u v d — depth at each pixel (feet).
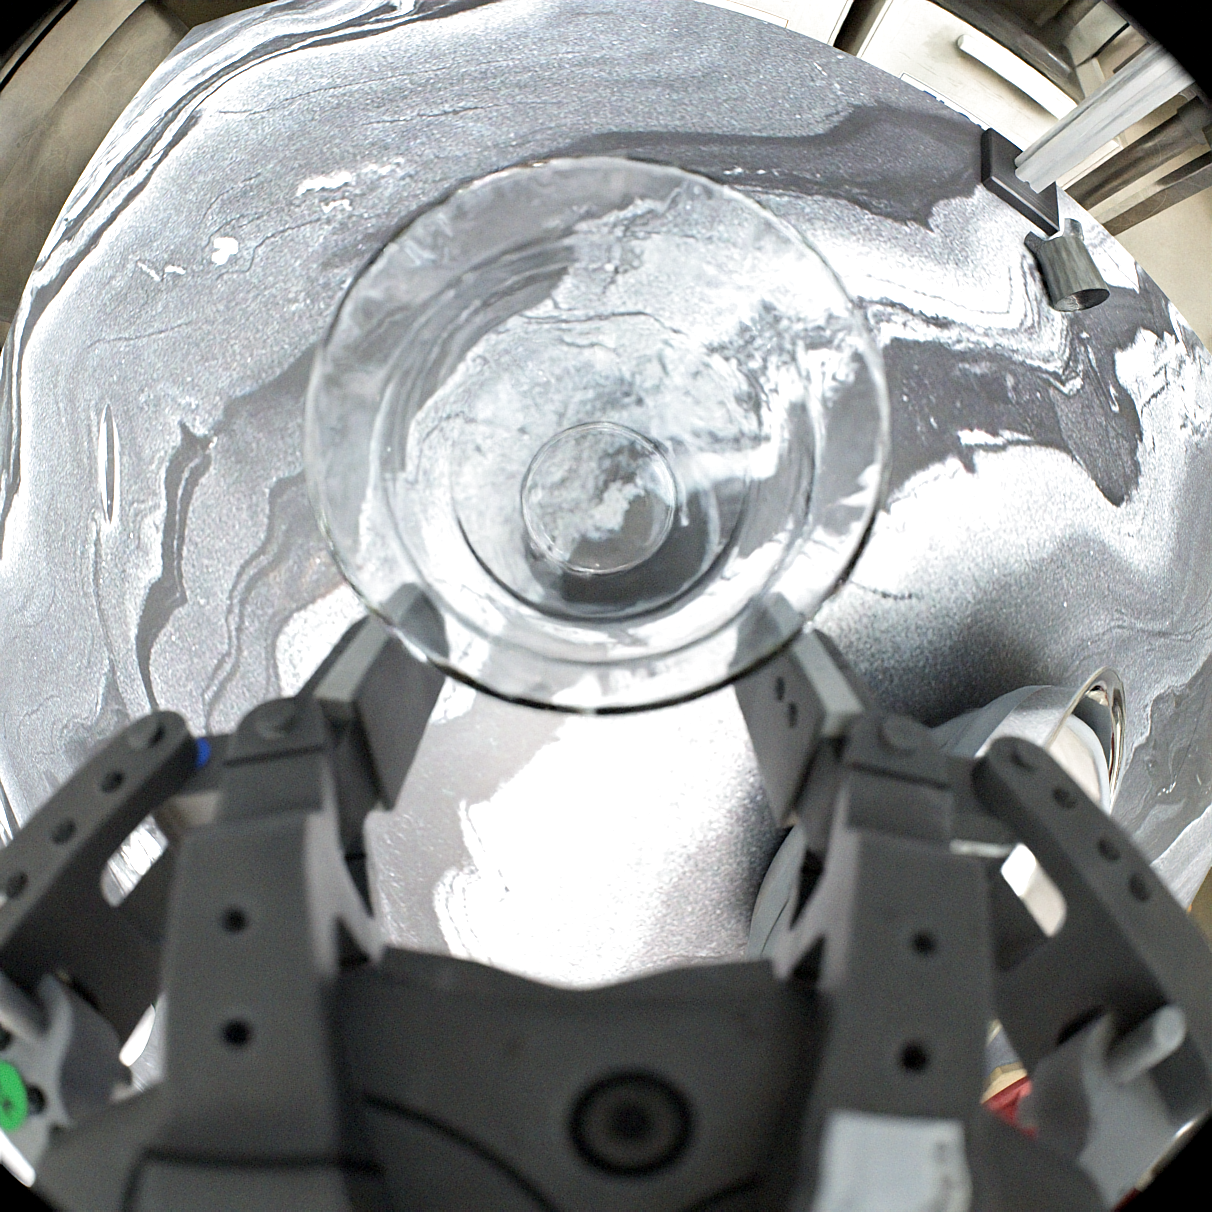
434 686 0.307
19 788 0.819
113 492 0.711
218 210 0.640
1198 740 0.711
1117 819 0.739
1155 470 0.643
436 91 0.607
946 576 0.692
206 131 0.608
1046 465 0.661
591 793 0.746
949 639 0.703
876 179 0.609
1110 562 0.674
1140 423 0.633
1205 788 0.728
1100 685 0.459
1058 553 0.678
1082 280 0.507
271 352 0.677
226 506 0.709
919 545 0.688
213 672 0.743
